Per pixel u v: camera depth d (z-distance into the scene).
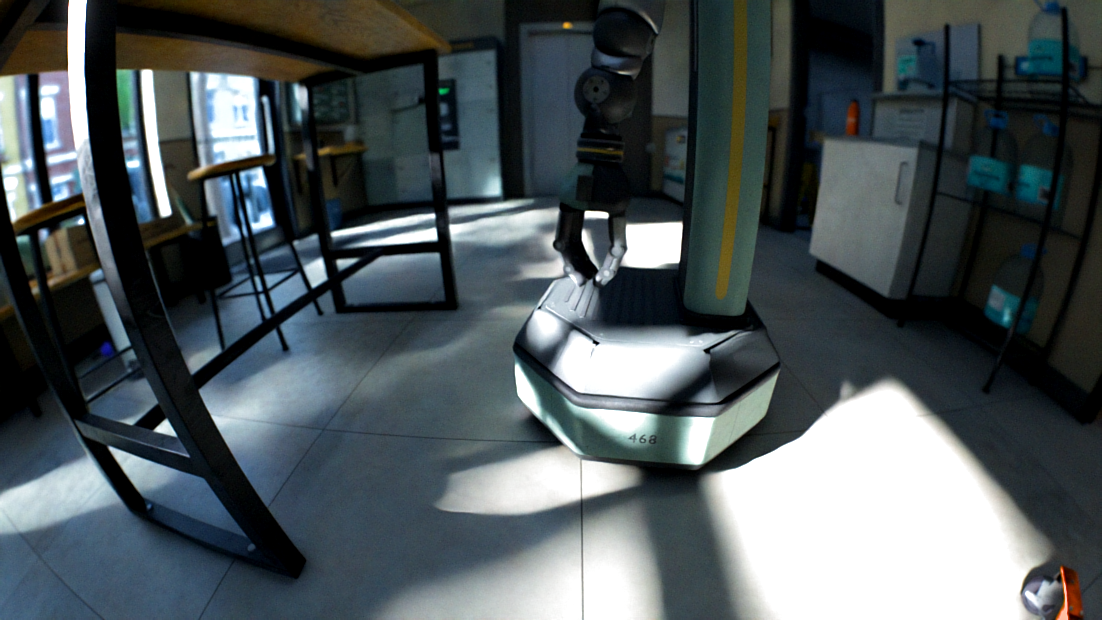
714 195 0.560
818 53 3.503
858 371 0.953
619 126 4.127
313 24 0.587
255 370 0.996
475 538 0.554
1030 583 0.268
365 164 3.873
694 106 0.575
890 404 0.803
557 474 0.684
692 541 0.540
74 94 0.129
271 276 1.973
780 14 2.207
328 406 0.853
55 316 0.378
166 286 1.551
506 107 4.035
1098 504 0.327
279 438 0.733
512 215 3.314
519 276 1.724
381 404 0.870
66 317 0.912
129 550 0.379
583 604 0.455
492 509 0.609
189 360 1.042
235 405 0.829
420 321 1.303
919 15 1.005
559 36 3.733
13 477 0.357
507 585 0.482
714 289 0.629
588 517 0.595
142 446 0.336
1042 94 0.479
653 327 0.650
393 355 1.087
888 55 1.309
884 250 1.247
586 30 3.639
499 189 4.044
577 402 0.599
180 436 0.306
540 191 4.624
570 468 0.698
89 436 0.353
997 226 0.925
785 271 1.821
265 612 0.380
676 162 3.735
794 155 2.525
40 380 0.746
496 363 1.044
